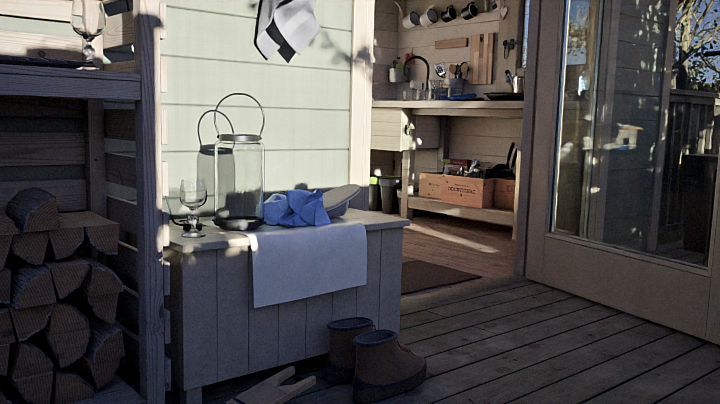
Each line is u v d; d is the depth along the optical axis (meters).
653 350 2.256
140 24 1.442
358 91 2.385
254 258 1.727
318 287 1.873
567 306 2.768
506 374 2.010
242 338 1.777
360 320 1.974
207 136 2.037
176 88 1.954
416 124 4.998
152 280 1.527
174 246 1.641
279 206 1.937
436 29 5.241
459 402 1.799
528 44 3.150
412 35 5.451
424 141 5.076
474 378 1.970
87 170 1.783
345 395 1.825
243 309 1.768
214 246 1.665
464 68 4.934
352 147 2.398
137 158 1.504
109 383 1.647
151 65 1.466
